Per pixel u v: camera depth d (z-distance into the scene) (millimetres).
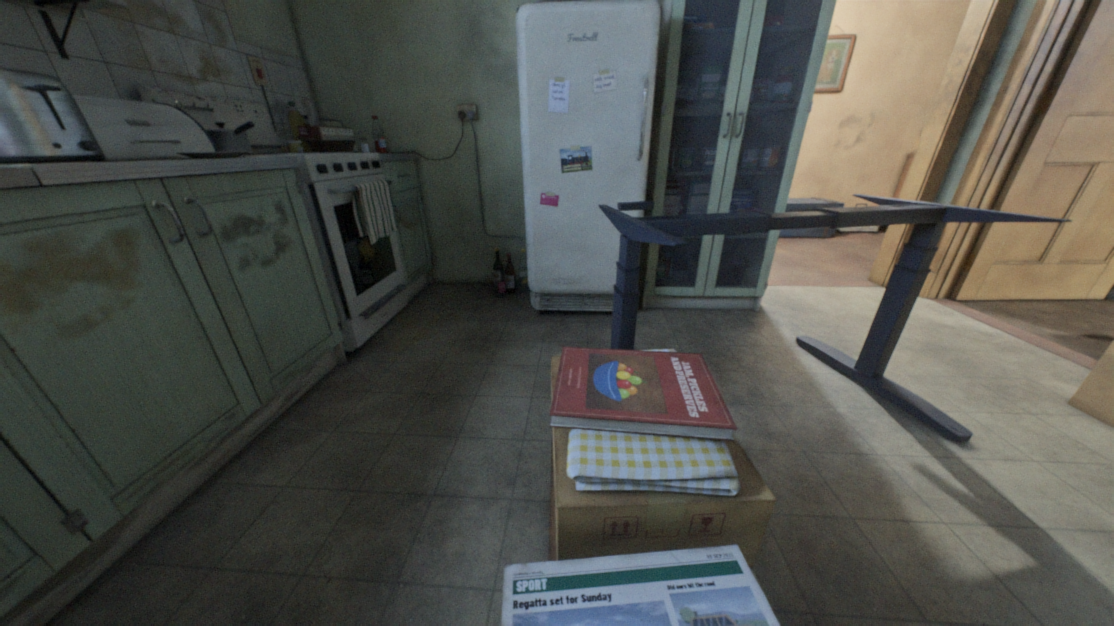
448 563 863
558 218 1797
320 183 1438
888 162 3798
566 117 1607
